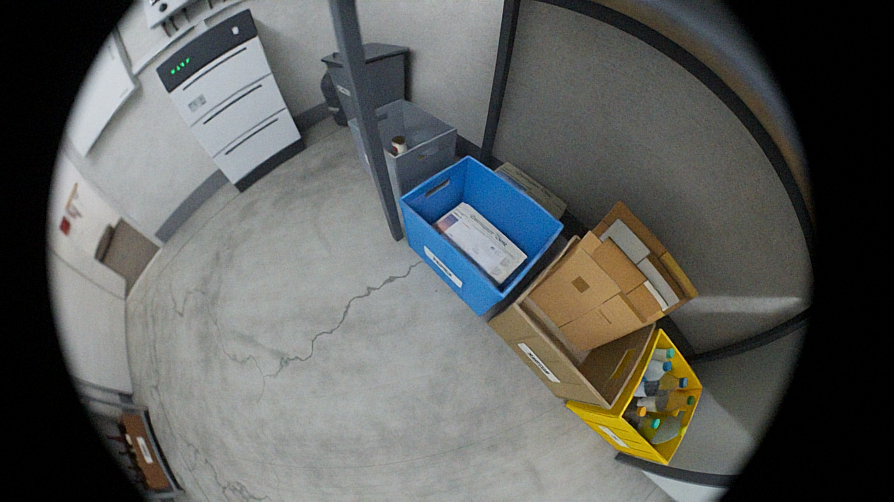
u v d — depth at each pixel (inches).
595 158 22.69
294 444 19.90
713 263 13.07
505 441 21.11
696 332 17.40
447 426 22.64
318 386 24.81
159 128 20.86
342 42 10.47
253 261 34.15
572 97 19.91
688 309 18.37
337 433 21.63
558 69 18.64
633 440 11.93
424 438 21.84
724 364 10.85
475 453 20.52
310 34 34.47
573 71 17.42
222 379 23.13
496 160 37.86
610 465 15.91
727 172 8.11
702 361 14.85
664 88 10.26
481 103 31.59
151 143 20.79
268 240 36.31
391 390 25.07
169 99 19.10
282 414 22.07
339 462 19.35
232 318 28.69
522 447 20.39
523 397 24.03
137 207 24.00
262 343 27.16
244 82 26.78
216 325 27.72
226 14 15.84
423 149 30.61
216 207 41.70
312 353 27.08
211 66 18.93
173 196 33.52
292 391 24.05
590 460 17.38
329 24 35.18
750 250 7.27
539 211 24.53
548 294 27.24
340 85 35.99
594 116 19.29
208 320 27.97
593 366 21.89
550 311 28.07
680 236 16.83
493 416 23.05
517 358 26.73
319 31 35.25
